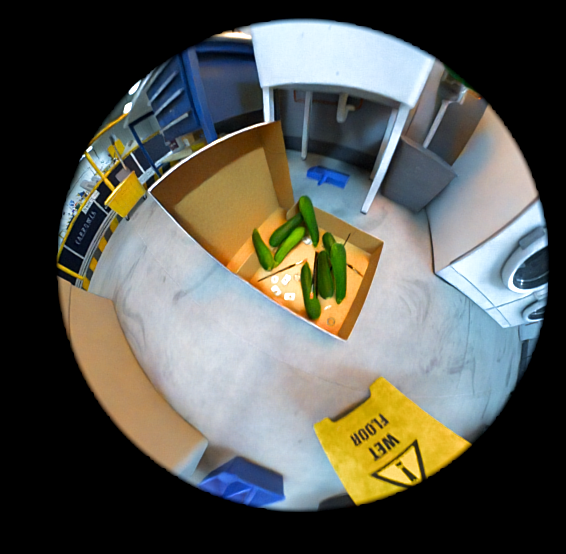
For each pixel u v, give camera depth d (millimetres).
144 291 407
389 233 580
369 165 792
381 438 124
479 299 368
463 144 244
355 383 329
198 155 201
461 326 378
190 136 620
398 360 353
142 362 260
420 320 411
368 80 126
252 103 433
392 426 141
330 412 283
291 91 456
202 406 249
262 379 331
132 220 639
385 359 359
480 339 319
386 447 92
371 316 425
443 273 447
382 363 354
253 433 228
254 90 361
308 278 434
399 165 482
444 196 482
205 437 174
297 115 631
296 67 134
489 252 206
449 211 437
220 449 156
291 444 215
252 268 440
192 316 396
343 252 396
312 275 446
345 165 844
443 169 340
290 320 417
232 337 382
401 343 379
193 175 220
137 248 511
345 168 821
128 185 478
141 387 162
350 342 390
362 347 382
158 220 605
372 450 101
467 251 297
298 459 175
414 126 379
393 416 167
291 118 665
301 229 502
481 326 353
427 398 256
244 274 409
